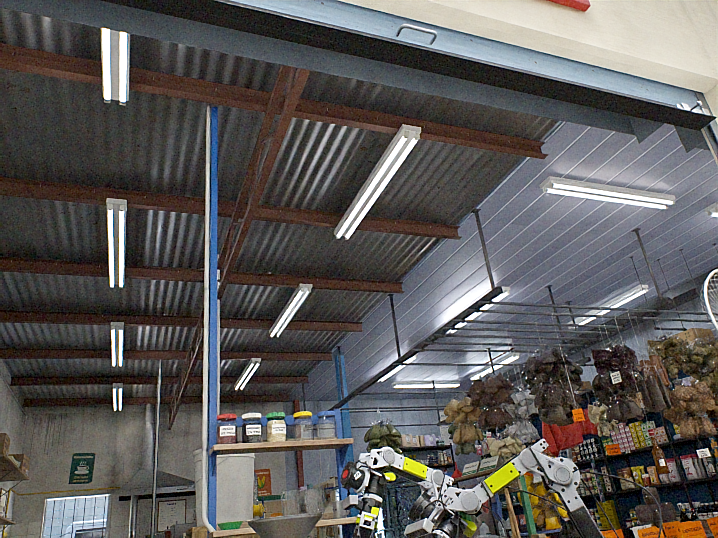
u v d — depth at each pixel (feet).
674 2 7.778
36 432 26.275
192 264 15.402
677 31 7.421
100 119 9.965
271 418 7.714
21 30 8.177
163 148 10.893
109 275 14.429
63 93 9.378
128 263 14.866
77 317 17.458
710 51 7.511
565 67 6.627
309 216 13.494
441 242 15.759
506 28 6.134
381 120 10.684
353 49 5.517
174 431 28.426
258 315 19.211
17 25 8.129
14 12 7.943
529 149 11.885
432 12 5.842
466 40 6.159
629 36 6.894
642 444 22.661
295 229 14.240
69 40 8.454
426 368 27.802
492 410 15.272
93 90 9.405
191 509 27.171
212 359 7.880
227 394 28.576
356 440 31.616
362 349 23.866
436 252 16.177
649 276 19.643
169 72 9.176
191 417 29.008
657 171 13.453
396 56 5.655
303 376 26.737
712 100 7.374
